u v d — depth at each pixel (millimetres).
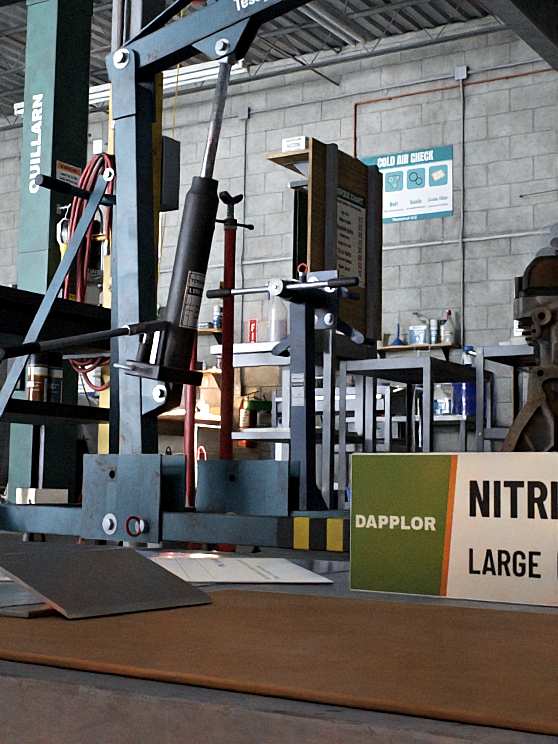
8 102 12627
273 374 10847
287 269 10878
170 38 3243
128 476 2827
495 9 8198
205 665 342
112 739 318
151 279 3263
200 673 327
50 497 3897
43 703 332
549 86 9690
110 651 367
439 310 10021
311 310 4043
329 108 10807
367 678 324
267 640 400
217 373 11041
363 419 5594
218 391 11157
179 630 424
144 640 395
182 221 3149
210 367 11235
